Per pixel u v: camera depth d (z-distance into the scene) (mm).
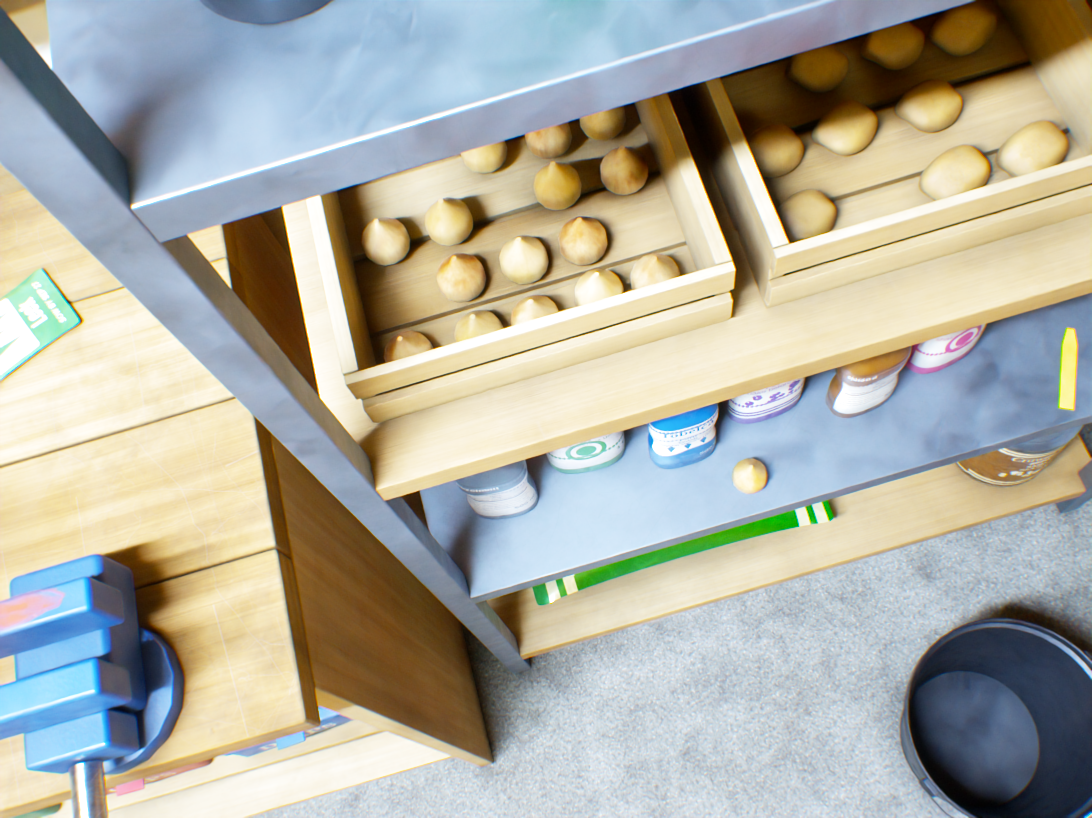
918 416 1215
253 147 466
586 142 918
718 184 888
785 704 1612
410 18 483
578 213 892
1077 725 1438
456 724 1406
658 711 1629
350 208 921
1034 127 836
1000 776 1536
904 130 885
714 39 463
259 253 1080
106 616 732
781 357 831
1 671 831
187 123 476
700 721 1617
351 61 478
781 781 1572
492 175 916
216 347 580
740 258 868
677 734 1614
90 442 897
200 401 899
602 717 1636
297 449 724
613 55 462
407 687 1173
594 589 1589
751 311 849
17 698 692
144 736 779
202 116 476
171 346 923
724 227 880
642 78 473
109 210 458
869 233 770
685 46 462
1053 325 1237
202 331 562
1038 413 1200
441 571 1070
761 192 785
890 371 1120
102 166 442
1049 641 1402
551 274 873
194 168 466
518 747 1634
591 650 1675
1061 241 840
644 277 823
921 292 838
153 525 862
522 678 1672
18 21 838
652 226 879
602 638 1680
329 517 1046
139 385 912
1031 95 884
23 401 920
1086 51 811
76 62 497
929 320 828
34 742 729
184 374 911
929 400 1221
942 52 910
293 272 1218
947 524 1564
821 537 1578
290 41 486
